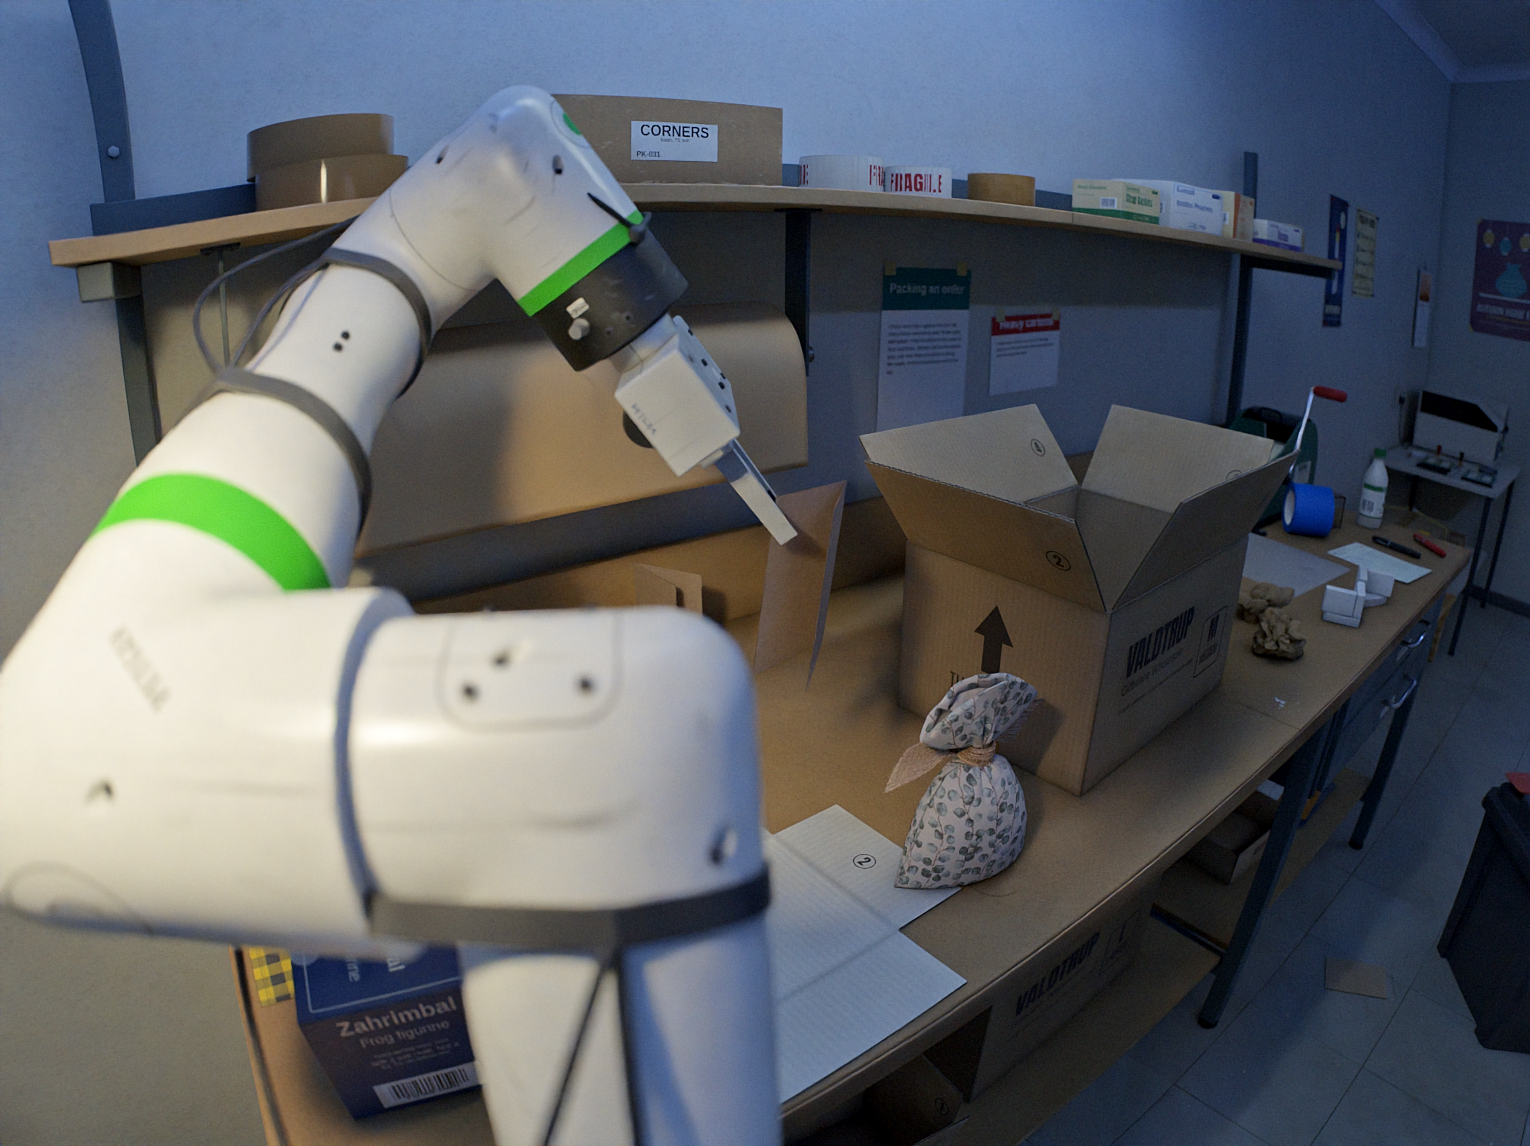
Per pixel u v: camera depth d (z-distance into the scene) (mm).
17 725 197
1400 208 2939
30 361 680
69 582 242
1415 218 3106
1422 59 2830
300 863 207
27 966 809
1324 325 2584
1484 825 1531
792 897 780
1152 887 1427
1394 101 2690
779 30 1130
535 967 221
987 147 1440
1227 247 1470
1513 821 1418
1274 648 1199
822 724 1077
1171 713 1049
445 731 228
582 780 230
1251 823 1895
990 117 1423
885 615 1382
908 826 887
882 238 1360
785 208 1006
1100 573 1278
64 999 845
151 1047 931
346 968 511
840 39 1194
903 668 1094
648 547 1249
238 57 721
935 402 1535
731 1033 235
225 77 720
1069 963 1275
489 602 1102
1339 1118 1270
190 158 727
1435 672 2975
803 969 694
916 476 894
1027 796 933
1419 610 1400
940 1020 644
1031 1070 1291
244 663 221
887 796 937
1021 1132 1169
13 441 689
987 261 1519
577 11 949
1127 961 1485
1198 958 1506
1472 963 1482
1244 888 1685
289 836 206
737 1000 240
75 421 728
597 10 964
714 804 247
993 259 1527
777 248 1248
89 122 652
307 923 215
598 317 547
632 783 233
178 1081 967
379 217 515
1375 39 2456
